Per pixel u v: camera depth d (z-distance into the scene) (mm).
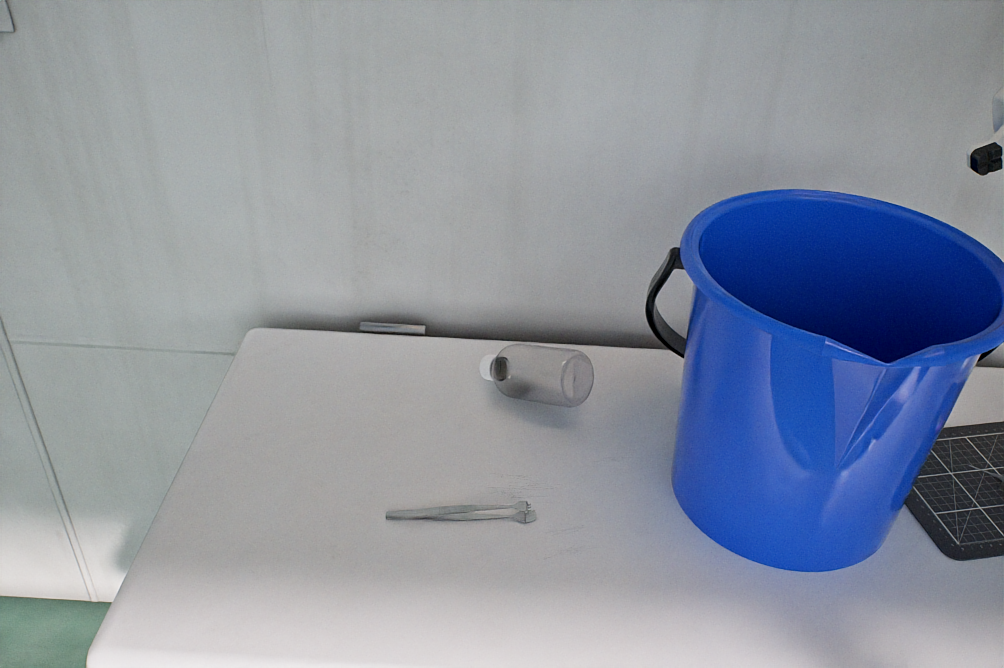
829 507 762
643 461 931
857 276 877
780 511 777
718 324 730
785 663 737
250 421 959
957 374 694
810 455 730
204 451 919
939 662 744
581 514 866
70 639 1431
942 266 810
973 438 976
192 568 795
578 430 967
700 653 742
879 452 723
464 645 740
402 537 834
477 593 784
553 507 872
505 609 771
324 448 929
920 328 844
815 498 757
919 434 725
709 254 830
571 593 788
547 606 776
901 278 849
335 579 791
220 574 791
